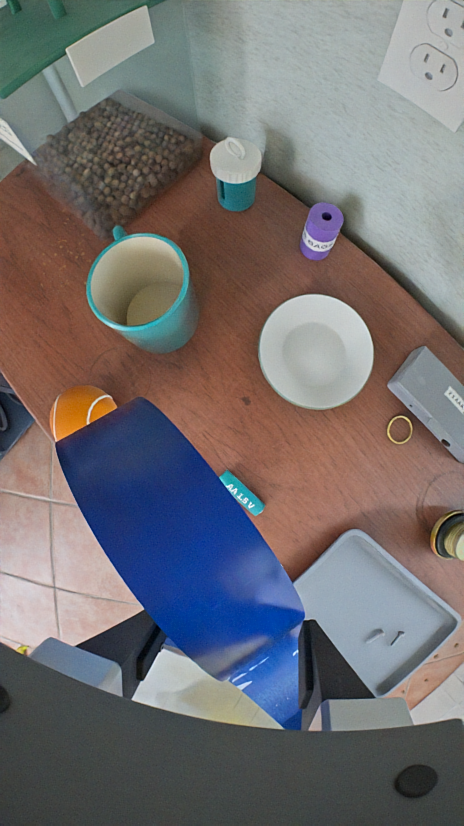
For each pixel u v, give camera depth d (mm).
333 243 338
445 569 292
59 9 160
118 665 54
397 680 253
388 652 272
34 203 391
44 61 154
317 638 77
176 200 382
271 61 253
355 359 326
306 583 295
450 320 358
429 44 142
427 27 131
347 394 312
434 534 282
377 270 359
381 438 324
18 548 1092
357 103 233
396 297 352
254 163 307
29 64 153
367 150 270
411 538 302
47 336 354
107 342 350
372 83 206
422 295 369
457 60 137
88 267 368
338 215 307
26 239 380
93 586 1064
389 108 215
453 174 219
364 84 212
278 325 332
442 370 309
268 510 314
